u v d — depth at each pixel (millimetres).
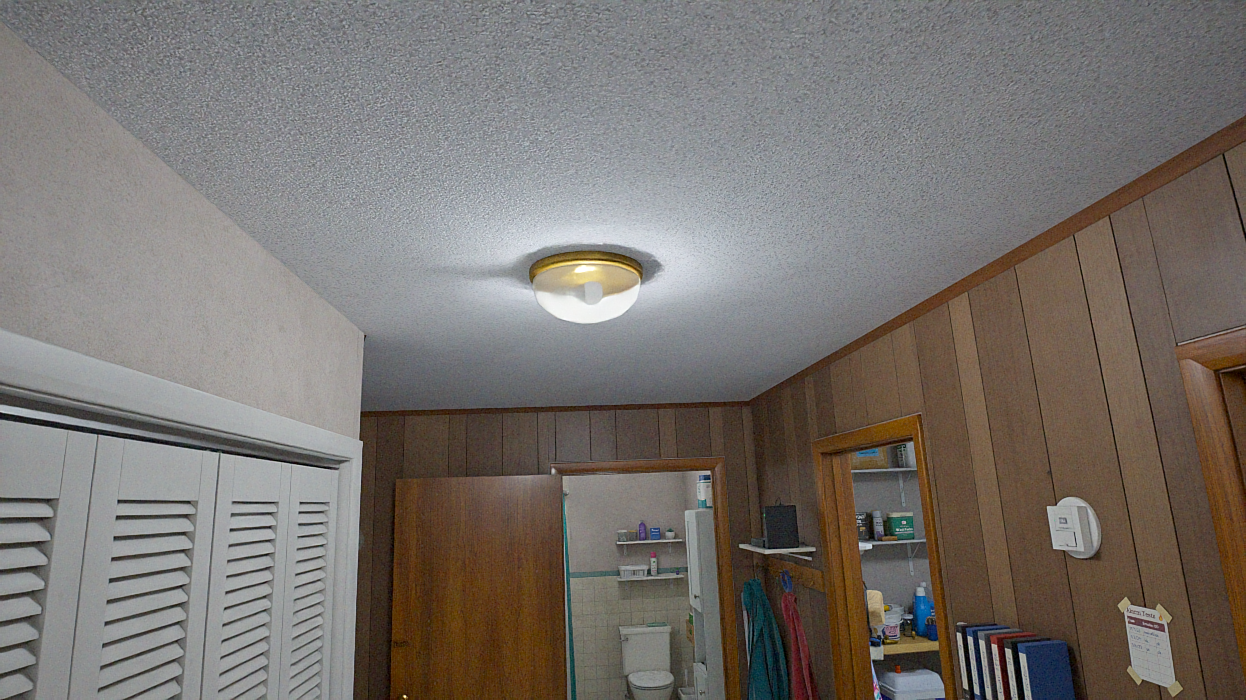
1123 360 1316
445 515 3613
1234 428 1094
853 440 2570
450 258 1522
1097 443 1386
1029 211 1386
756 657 3423
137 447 1016
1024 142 1103
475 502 3658
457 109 951
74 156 848
